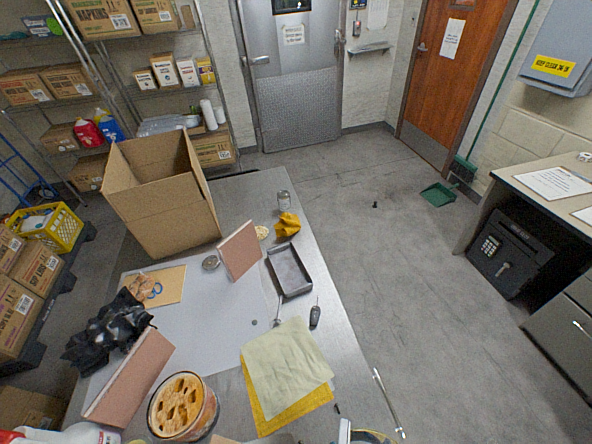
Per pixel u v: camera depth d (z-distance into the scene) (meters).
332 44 2.622
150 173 1.096
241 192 1.219
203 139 2.589
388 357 1.482
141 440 0.551
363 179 2.724
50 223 1.931
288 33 2.462
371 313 1.674
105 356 0.708
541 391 1.324
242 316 0.773
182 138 1.058
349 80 3.008
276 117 2.966
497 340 1.508
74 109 2.513
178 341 0.733
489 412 1.277
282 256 0.922
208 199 0.943
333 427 0.574
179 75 2.325
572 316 1.231
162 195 0.804
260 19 2.338
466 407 1.297
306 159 3.094
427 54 2.490
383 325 1.614
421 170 2.766
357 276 1.880
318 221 2.319
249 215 1.098
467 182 2.268
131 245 1.020
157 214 0.838
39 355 1.601
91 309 1.842
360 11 2.586
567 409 1.267
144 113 2.687
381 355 1.492
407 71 2.815
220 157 2.759
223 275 0.884
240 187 1.249
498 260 1.657
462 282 1.788
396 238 2.112
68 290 1.944
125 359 0.575
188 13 2.000
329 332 0.722
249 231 0.813
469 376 1.390
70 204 2.762
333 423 0.579
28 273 1.683
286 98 2.854
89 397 0.649
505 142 1.945
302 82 2.786
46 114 2.483
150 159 1.061
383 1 2.579
